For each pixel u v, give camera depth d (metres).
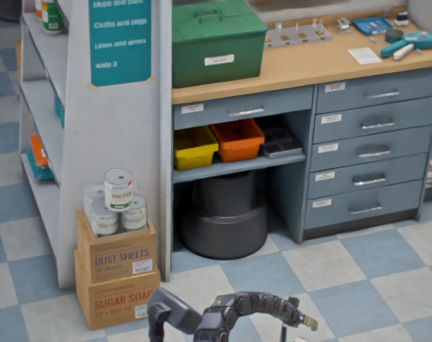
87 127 3.814
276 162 4.222
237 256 4.412
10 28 6.332
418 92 4.273
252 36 3.861
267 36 4.221
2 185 4.853
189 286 4.259
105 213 3.722
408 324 4.104
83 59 3.647
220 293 4.227
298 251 4.490
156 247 4.269
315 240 4.563
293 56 4.161
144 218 3.816
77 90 3.710
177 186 4.629
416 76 4.219
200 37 3.778
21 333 3.983
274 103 4.035
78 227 3.955
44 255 4.405
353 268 4.400
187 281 4.286
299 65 4.093
